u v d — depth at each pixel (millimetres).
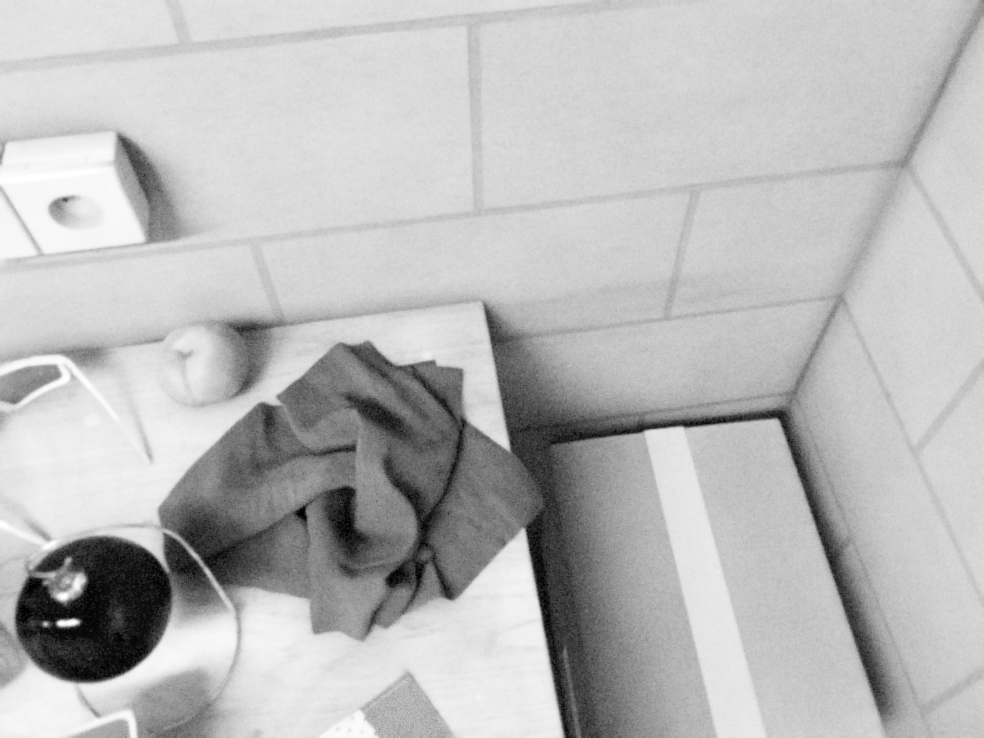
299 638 735
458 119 734
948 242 810
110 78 654
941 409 856
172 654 728
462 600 752
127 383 871
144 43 636
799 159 833
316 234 816
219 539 754
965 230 783
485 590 756
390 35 661
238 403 858
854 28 721
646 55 711
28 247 714
